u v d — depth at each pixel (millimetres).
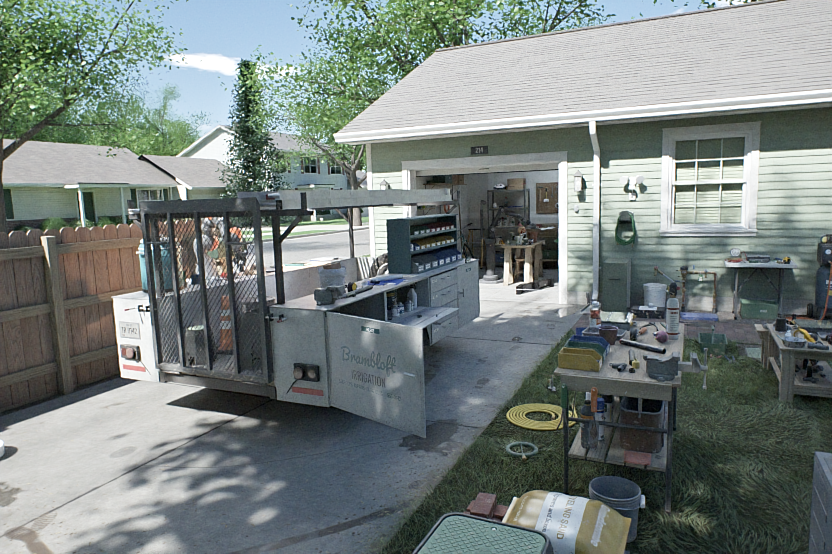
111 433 4357
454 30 17205
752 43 8692
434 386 5187
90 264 5578
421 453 3841
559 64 10043
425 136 8948
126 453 3994
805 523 2902
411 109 9761
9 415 4813
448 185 12701
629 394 2896
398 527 2985
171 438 4225
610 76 8873
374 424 4360
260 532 2984
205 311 4116
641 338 3693
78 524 3117
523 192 13276
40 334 5164
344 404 3729
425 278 5169
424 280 5244
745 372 5286
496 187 13184
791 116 7296
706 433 3982
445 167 9337
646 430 3001
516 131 8726
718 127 7628
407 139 9380
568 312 8180
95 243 5576
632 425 3033
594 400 2925
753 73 7658
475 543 2317
